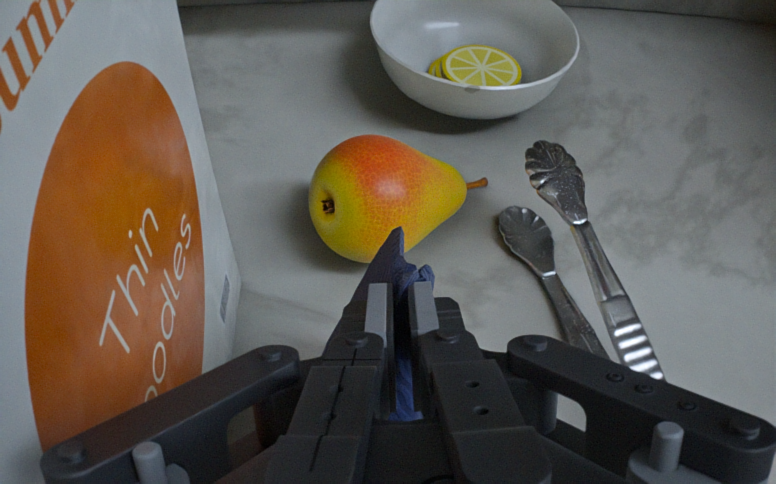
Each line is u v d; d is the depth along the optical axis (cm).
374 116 42.7
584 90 45.7
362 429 9.6
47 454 9.6
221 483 9.2
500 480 7.8
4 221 10.4
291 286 34.0
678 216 38.5
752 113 45.6
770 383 31.3
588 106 44.6
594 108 44.5
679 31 52.0
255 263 34.8
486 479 7.8
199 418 11.1
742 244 37.3
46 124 11.9
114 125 15.6
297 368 13.2
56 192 12.4
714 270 35.9
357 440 8.9
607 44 49.8
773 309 34.3
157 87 19.0
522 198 38.7
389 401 15.1
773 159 42.4
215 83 44.3
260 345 31.7
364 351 13.4
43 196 11.9
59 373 12.5
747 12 53.5
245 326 32.4
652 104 45.2
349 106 43.2
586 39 50.0
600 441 11.4
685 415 10.1
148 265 18.5
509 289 34.5
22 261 11.0
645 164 41.2
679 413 10.2
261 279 34.2
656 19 52.9
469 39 46.5
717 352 32.5
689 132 43.6
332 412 10.0
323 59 46.4
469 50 43.9
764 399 30.7
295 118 42.3
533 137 42.2
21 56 10.6
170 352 20.7
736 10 53.3
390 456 9.8
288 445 8.8
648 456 10.3
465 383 10.9
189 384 12.1
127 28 16.1
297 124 41.9
